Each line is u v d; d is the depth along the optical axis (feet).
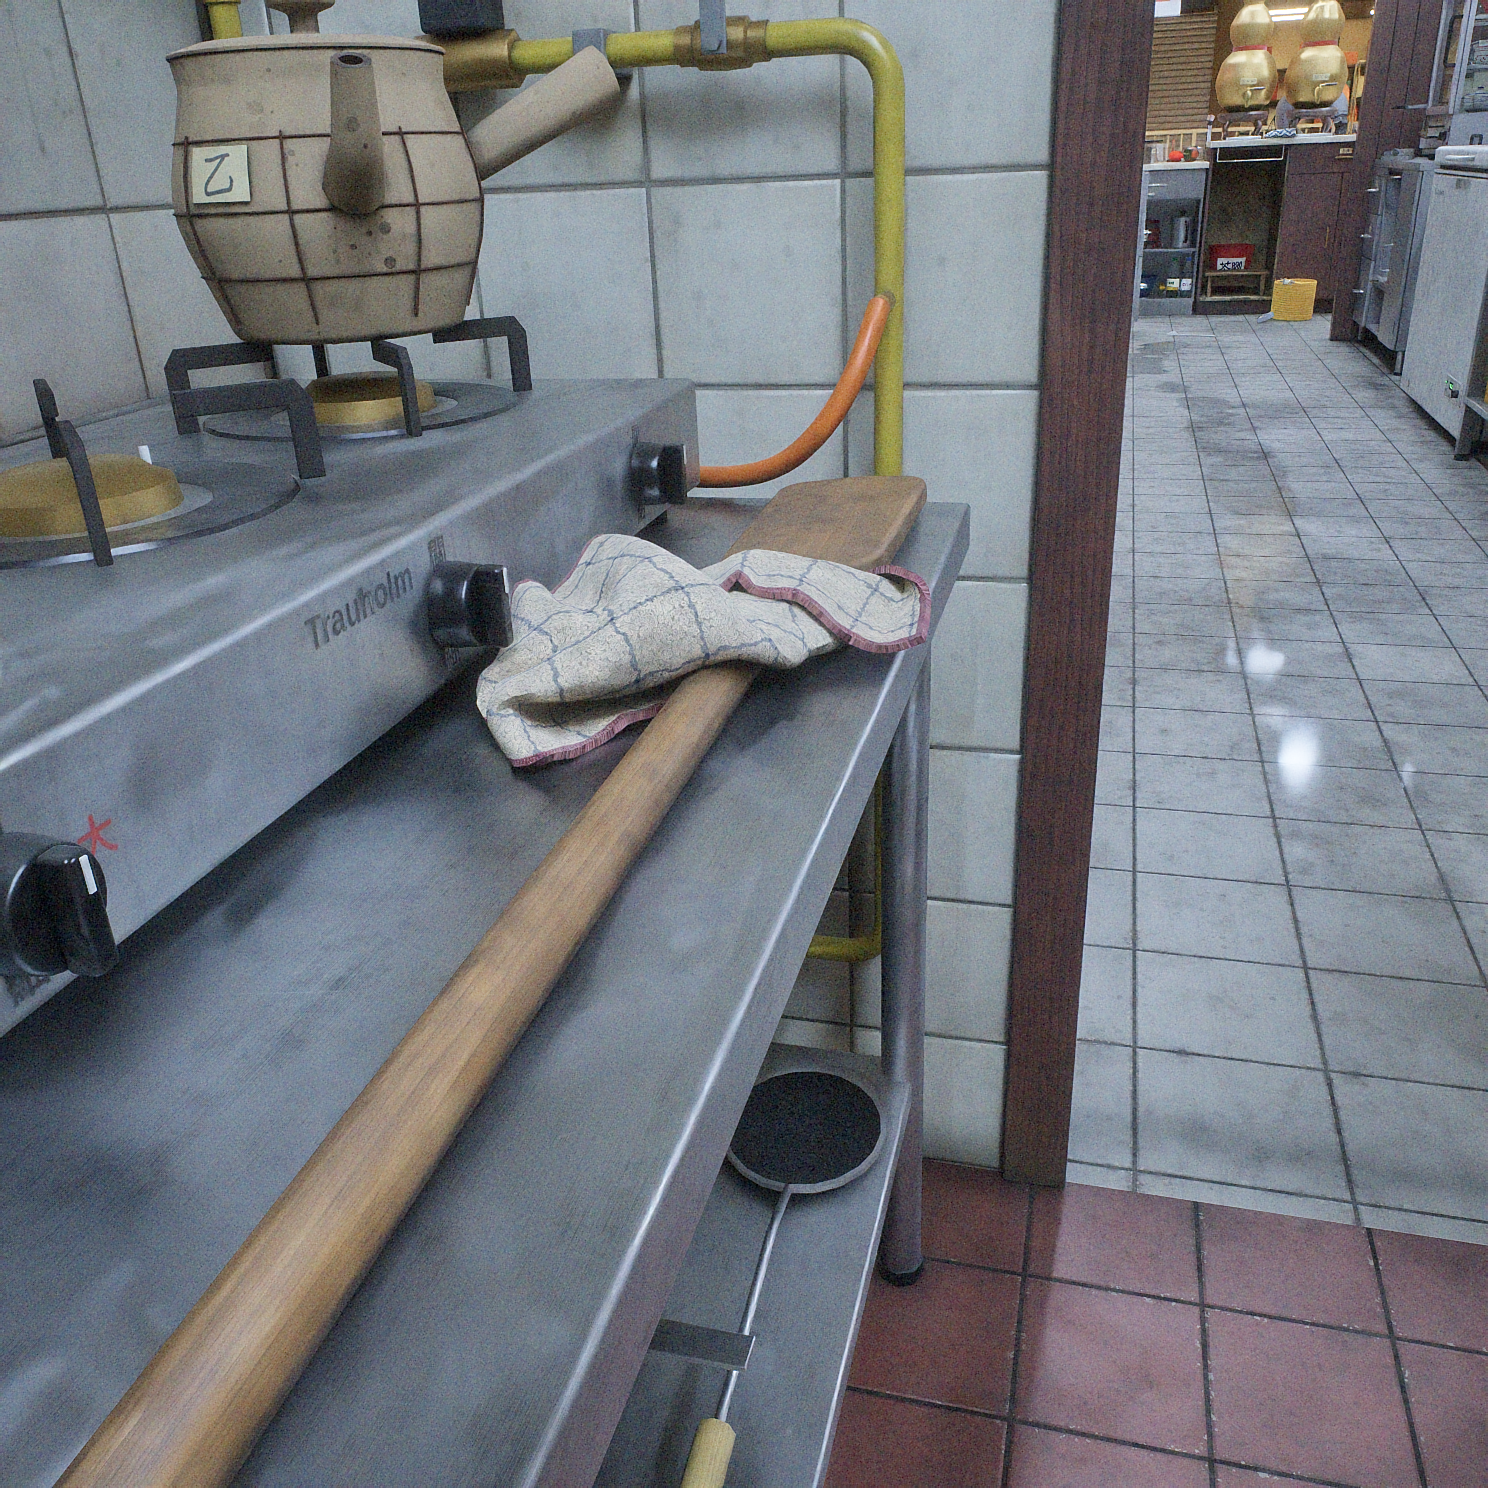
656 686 1.863
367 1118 1.003
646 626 1.787
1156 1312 3.703
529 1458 0.827
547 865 1.367
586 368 3.500
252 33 3.368
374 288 2.394
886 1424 3.415
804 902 1.489
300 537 1.770
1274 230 23.999
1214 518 11.362
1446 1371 3.488
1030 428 3.261
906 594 2.163
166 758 1.330
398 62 2.316
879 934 3.777
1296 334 21.468
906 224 3.142
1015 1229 4.010
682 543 2.787
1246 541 10.678
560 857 1.369
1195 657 8.349
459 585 1.806
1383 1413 3.382
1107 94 2.886
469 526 1.929
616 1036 1.222
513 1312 0.932
